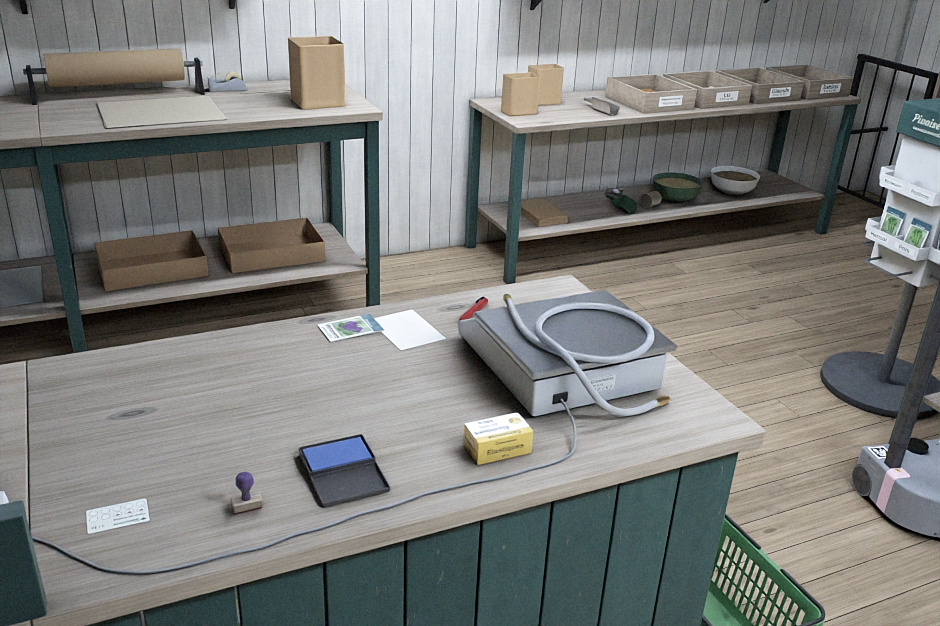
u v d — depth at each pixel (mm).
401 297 4065
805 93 4537
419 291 4127
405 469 1446
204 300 3961
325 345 1795
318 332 1842
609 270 4421
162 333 3682
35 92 3445
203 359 1728
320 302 3988
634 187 4873
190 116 3297
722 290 4266
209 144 3291
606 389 1619
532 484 1425
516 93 3989
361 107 3523
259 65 3819
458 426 1560
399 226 4440
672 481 1591
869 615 2445
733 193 4787
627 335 1655
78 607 1162
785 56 4958
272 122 3320
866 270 4546
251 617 1328
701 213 4572
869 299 4241
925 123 3008
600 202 4640
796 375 3581
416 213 4446
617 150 4775
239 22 3709
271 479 1410
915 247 3081
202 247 3927
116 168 3766
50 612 1152
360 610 1415
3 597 1108
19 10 3370
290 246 3755
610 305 1734
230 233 3935
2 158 3028
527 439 1481
